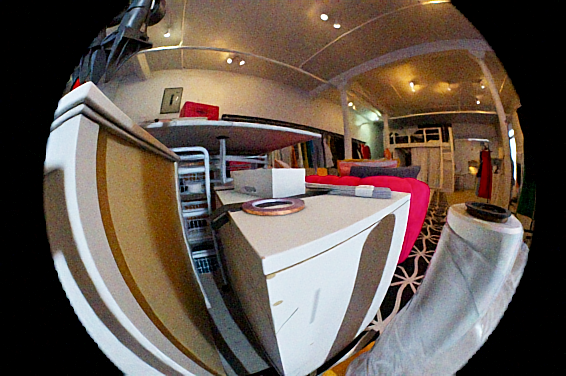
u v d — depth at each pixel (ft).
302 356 0.553
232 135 2.376
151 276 0.460
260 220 0.639
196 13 3.174
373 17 3.995
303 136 2.726
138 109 7.186
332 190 1.272
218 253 2.194
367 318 1.184
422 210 2.424
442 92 9.103
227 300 2.074
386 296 1.889
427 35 3.045
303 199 1.105
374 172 3.352
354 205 0.859
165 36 3.837
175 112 9.466
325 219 0.632
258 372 0.782
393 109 19.054
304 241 0.434
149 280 0.423
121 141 0.323
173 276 0.796
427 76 7.970
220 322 1.544
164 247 0.797
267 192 1.140
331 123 20.227
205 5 2.785
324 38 7.452
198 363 0.352
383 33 5.239
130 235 0.376
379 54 7.924
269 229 0.536
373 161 4.192
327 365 0.872
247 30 6.320
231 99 12.291
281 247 0.400
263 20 5.505
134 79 5.813
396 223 0.959
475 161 12.158
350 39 7.045
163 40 4.112
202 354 0.500
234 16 4.615
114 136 0.263
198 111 2.556
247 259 0.556
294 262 0.398
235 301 2.081
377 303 1.242
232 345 1.162
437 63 5.306
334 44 8.031
